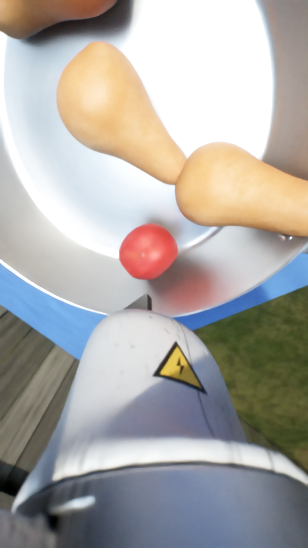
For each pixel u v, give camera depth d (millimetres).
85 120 136
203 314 305
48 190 245
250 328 1278
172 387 56
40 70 182
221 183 138
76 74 126
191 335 85
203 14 144
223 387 75
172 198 219
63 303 363
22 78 188
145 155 161
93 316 365
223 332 1348
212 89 165
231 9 140
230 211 142
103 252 274
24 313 408
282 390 1552
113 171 217
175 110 177
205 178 142
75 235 271
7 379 847
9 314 976
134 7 149
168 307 221
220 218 152
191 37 151
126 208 236
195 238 238
